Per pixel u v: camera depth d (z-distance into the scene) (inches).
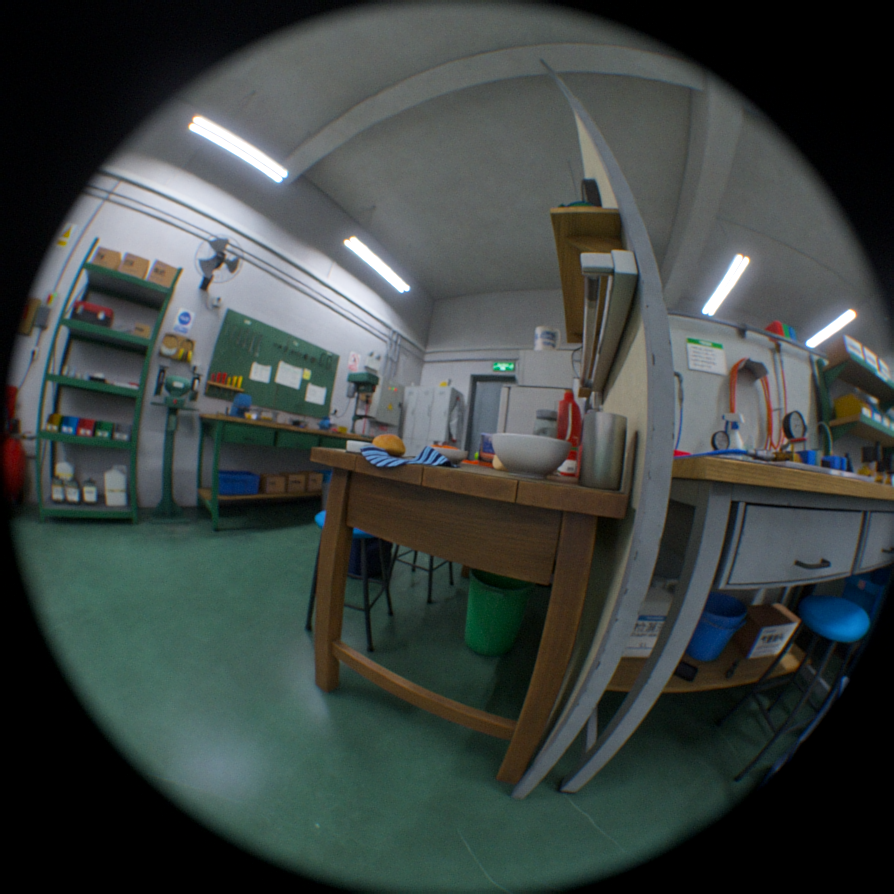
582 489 13.06
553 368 62.27
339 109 35.16
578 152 51.56
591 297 14.45
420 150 61.77
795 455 8.67
